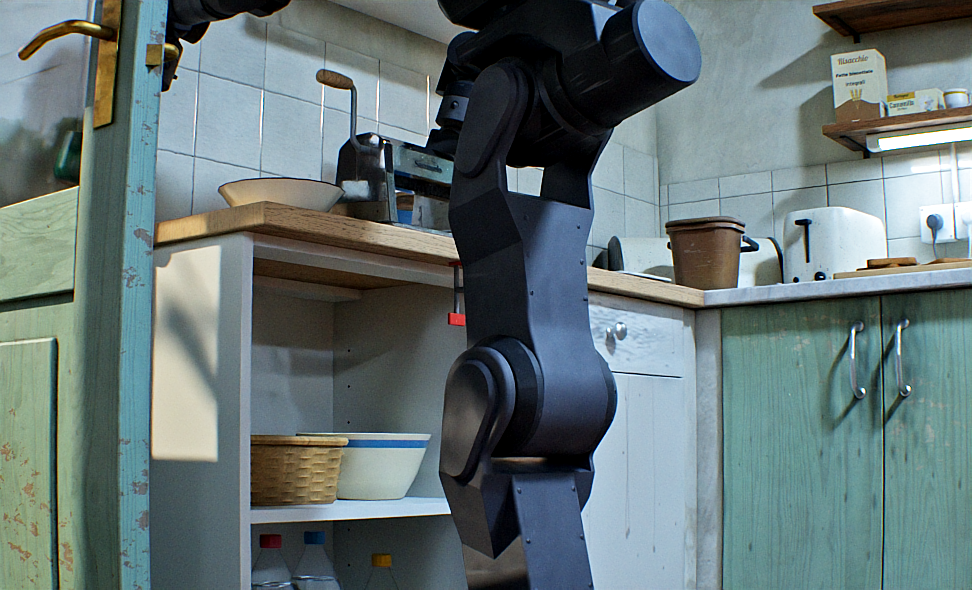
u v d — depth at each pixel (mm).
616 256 2790
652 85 1334
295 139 2206
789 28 3028
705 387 2472
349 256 1736
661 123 3248
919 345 2184
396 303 2135
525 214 1441
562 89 1393
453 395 1426
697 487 2461
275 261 1847
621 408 2231
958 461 2113
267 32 2165
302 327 2165
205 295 1620
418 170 1816
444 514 2029
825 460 2283
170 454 1641
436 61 2552
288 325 2138
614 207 3042
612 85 1352
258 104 2139
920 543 2142
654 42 1320
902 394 2193
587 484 1500
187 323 1639
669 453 2358
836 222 2517
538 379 1384
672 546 2347
